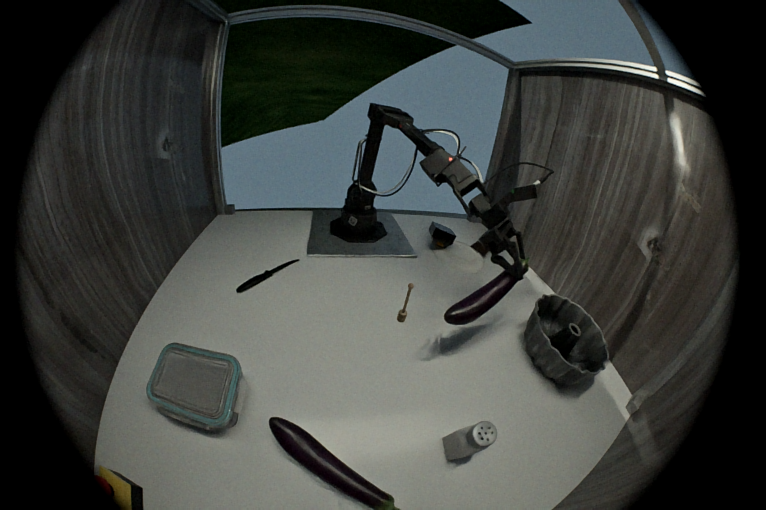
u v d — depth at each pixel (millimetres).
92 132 115
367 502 152
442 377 370
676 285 179
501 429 269
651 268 271
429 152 432
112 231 234
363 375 361
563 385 330
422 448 250
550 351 328
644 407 149
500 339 458
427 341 443
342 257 667
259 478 168
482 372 380
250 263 576
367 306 512
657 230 249
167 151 397
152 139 318
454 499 168
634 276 329
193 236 612
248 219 799
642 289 297
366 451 242
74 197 111
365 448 246
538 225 727
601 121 369
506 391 338
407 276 630
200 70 410
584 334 402
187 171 527
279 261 606
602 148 398
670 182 182
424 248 780
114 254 243
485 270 710
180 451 147
